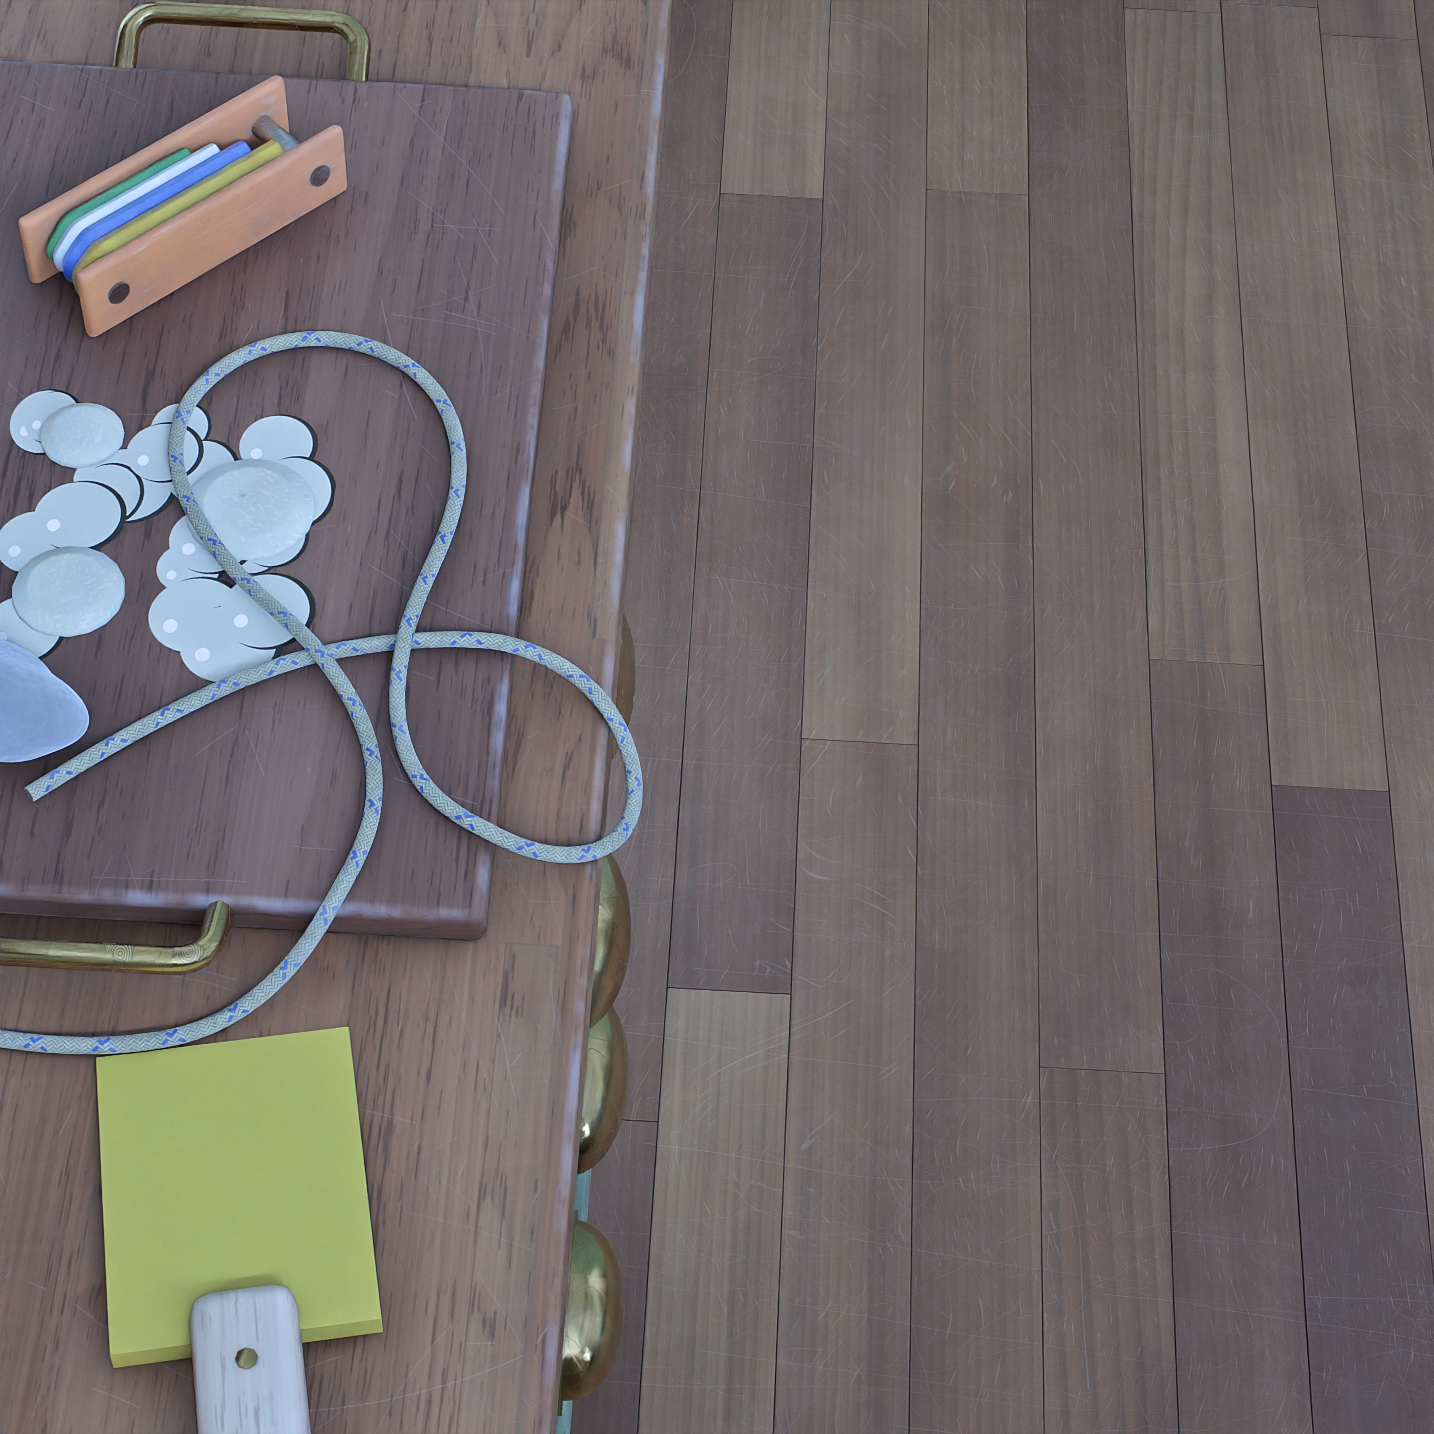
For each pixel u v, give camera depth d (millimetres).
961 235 2369
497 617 987
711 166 2403
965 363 2295
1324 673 2141
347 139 1107
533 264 1075
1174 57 2489
